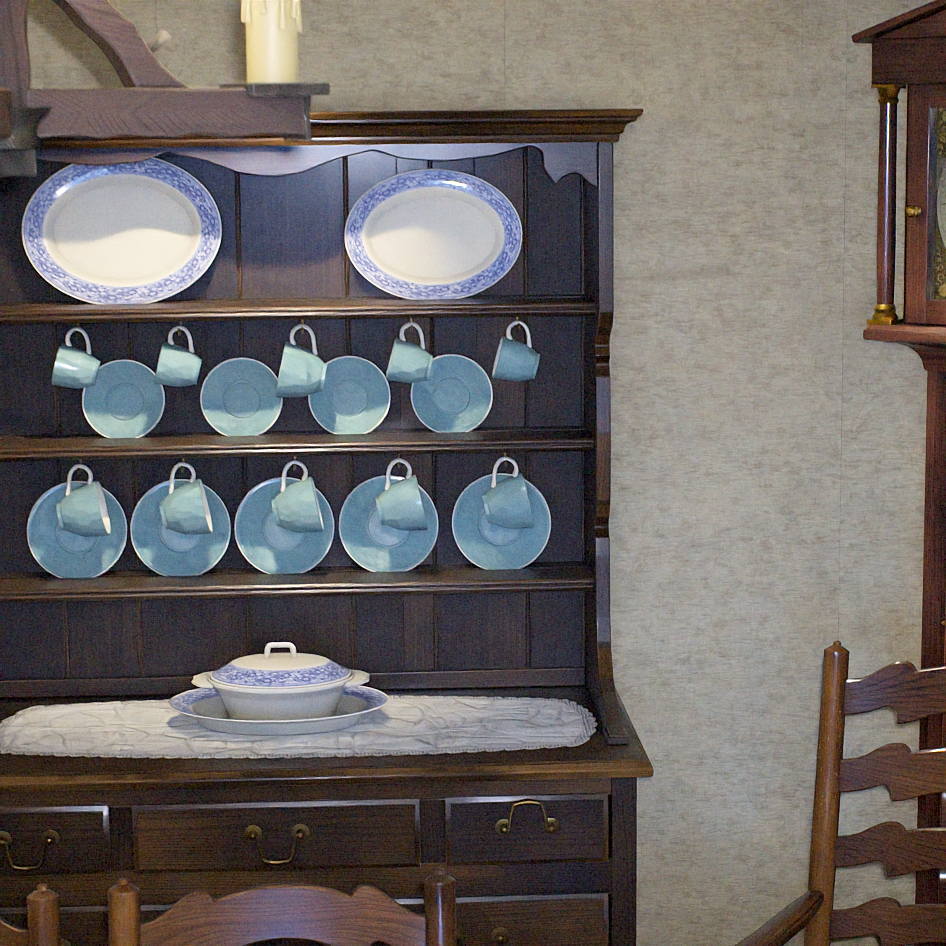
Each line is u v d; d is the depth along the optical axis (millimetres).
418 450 3330
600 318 3253
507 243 3393
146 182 3374
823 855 3079
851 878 3653
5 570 3468
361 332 3440
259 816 3106
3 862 3098
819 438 3536
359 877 3138
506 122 3174
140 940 2436
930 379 3298
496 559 3469
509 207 3394
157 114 1605
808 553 3564
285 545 3464
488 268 3390
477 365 3441
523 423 3475
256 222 3405
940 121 3226
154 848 3106
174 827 3103
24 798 3095
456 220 3407
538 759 3128
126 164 3366
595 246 3275
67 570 3434
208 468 3460
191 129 1619
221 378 3428
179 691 3504
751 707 3599
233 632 3502
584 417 3478
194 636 3500
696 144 3454
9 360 3418
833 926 3087
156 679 3499
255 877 3130
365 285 3429
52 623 3485
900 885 3659
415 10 3400
